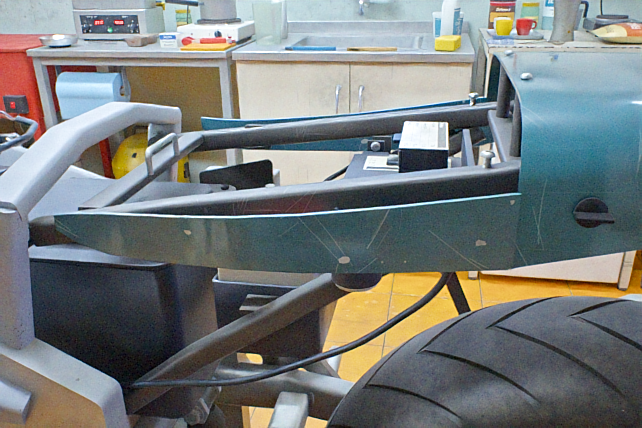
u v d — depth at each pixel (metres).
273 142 0.646
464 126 0.591
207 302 0.592
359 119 0.614
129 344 0.534
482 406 0.519
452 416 0.531
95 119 0.540
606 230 0.367
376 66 2.048
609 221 0.350
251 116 2.204
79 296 0.523
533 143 0.361
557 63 0.479
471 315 0.617
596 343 0.520
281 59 2.077
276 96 2.156
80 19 2.435
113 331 0.532
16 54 2.292
